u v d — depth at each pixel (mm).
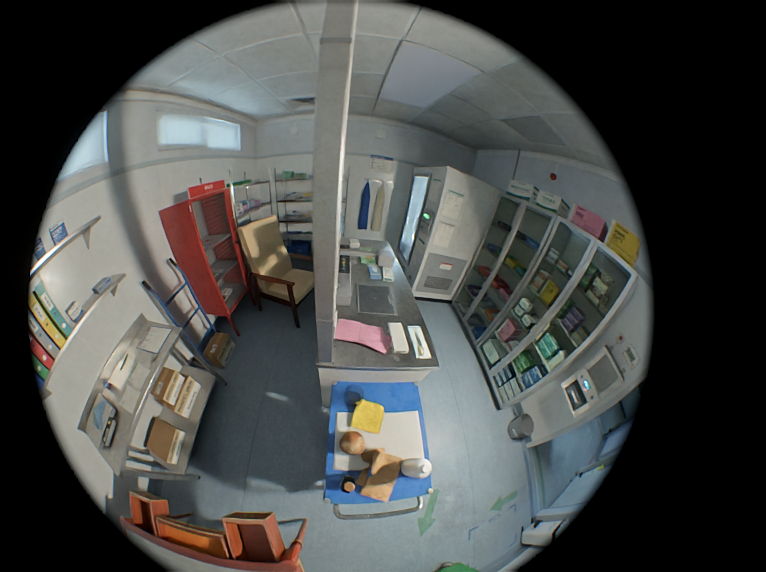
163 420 831
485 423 1206
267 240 1800
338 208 339
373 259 1493
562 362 628
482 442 1063
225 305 1560
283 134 1832
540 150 562
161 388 782
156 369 630
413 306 1130
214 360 1466
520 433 890
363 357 822
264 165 2192
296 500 787
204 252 1145
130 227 581
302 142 1960
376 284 1289
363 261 1515
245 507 653
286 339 1944
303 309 2330
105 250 410
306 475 957
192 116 613
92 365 317
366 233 3103
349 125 1757
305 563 348
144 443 574
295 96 1003
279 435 1181
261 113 1323
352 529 624
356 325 967
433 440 1169
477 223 1654
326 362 784
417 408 678
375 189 2515
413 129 1671
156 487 435
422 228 2052
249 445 1066
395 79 601
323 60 102
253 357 1722
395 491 413
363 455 529
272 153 2054
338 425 620
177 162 778
